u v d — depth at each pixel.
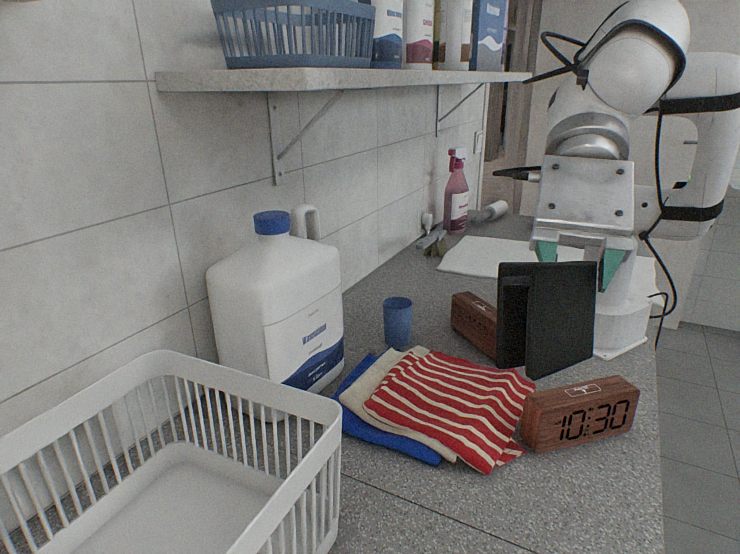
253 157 0.746
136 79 0.551
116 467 0.524
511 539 0.496
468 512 0.527
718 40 2.176
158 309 0.634
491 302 1.019
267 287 0.590
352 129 0.996
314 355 0.694
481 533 0.503
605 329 0.808
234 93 0.689
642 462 0.592
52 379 0.523
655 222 0.716
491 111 7.851
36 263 0.488
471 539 0.497
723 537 1.488
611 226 0.407
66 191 0.503
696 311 2.742
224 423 0.671
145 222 0.594
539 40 2.511
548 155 0.458
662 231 0.730
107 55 0.517
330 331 0.718
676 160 2.410
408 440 0.607
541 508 0.531
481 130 1.824
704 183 0.657
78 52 0.490
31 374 0.502
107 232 0.551
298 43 0.796
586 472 0.578
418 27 0.888
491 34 1.221
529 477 0.572
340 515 0.526
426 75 0.740
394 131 1.175
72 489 0.481
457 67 1.017
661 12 0.457
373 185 1.124
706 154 0.637
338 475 0.466
